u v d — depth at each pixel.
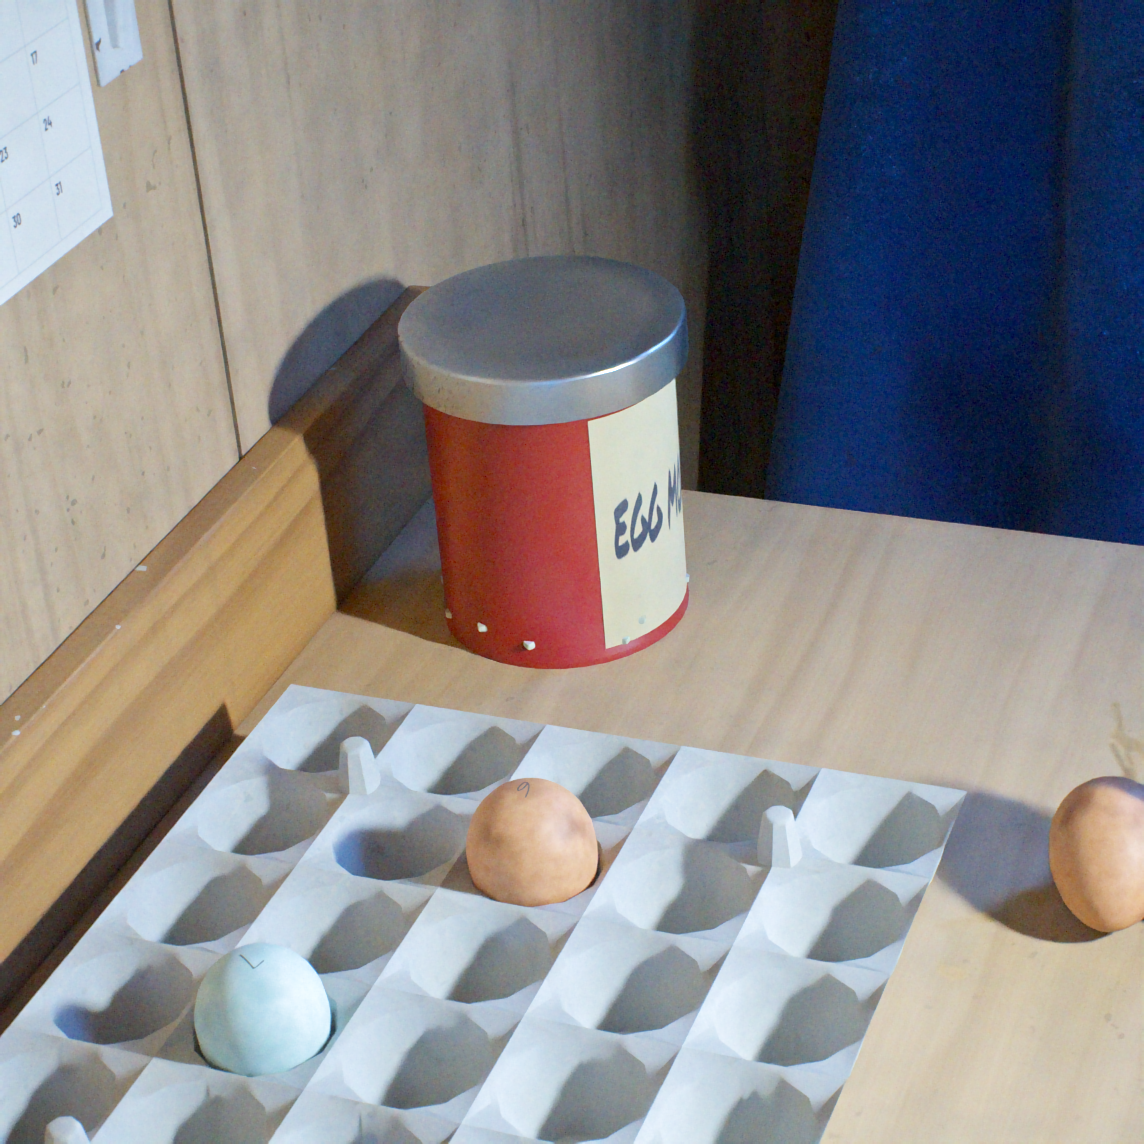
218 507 0.978
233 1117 0.790
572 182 1.303
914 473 1.471
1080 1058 0.814
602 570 1.005
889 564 1.073
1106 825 0.851
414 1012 0.811
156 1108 0.787
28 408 0.867
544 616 1.013
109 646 0.904
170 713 0.951
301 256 1.038
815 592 1.059
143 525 0.948
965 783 0.941
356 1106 0.773
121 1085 0.789
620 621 1.020
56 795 0.884
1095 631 1.020
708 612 1.052
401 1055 0.814
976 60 1.390
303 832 0.924
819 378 1.428
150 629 0.929
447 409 0.974
